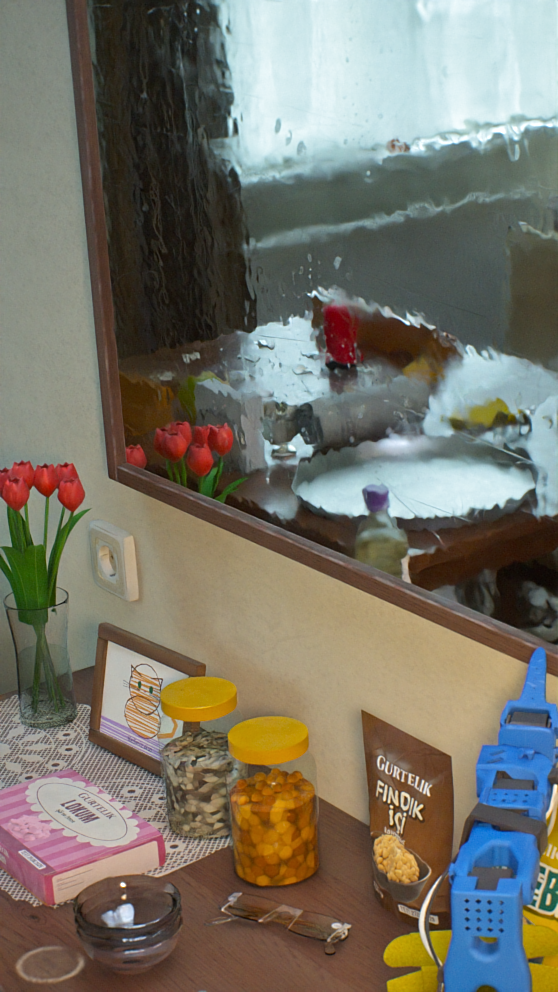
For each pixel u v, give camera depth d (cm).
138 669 228.9
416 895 190.7
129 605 247.8
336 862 205.8
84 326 241.0
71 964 190.9
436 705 198.3
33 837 207.7
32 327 252.4
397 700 203.8
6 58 242.0
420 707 200.7
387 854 193.4
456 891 147.1
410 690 201.5
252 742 199.1
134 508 241.0
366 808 213.3
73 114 231.5
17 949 194.2
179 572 235.4
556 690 182.0
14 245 251.4
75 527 255.2
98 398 242.2
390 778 192.2
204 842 211.9
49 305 247.3
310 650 215.5
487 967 148.4
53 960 191.8
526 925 167.6
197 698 209.4
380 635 203.7
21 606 237.6
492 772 164.6
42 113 237.6
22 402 259.6
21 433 262.0
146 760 227.6
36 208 244.3
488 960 148.2
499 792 160.5
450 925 190.0
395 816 192.1
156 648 225.6
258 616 222.8
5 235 252.9
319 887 201.3
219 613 229.9
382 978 184.6
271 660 222.7
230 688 211.2
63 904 201.8
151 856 206.2
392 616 201.2
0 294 257.8
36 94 237.8
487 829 156.7
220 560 226.9
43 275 246.8
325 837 210.9
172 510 233.4
